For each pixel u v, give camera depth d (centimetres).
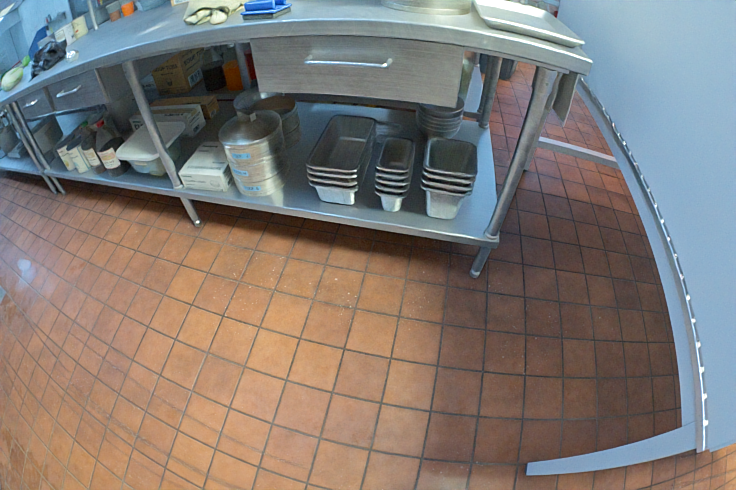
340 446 85.0
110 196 159.1
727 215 26.6
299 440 85.8
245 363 102.0
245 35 63.2
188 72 180.1
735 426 14.5
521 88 237.8
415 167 128.1
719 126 27.6
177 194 123.6
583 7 77.7
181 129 126.5
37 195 166.2
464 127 148.0
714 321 26.3
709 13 22.8
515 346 104.9
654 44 43.3
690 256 35.2
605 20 64.3
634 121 56.0
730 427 15.4
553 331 107.3
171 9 107.4
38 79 81.9
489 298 118.1
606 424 80.5
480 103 154.9
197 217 138.0
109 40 87.9
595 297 115.1
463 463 79.9
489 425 87.4
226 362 101.7
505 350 104.2
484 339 107.5
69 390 83.5
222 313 114.2
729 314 23.3
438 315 114.4
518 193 155.0
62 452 64.3
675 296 38.9
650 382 86.8
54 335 98.4
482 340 107.3
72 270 123.2
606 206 149.9
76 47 111.2
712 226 30.2
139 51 68.3
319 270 127.3
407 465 80.7
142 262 128.4
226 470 76.8
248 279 124.3
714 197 30.0
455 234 106.3
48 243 134.7
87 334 102.0
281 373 100.4
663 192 45.0
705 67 28.5
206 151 124.8
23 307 104.4
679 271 38.2
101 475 64.3
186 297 117.9
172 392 92.2
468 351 104.9
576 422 83.5
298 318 113.9
